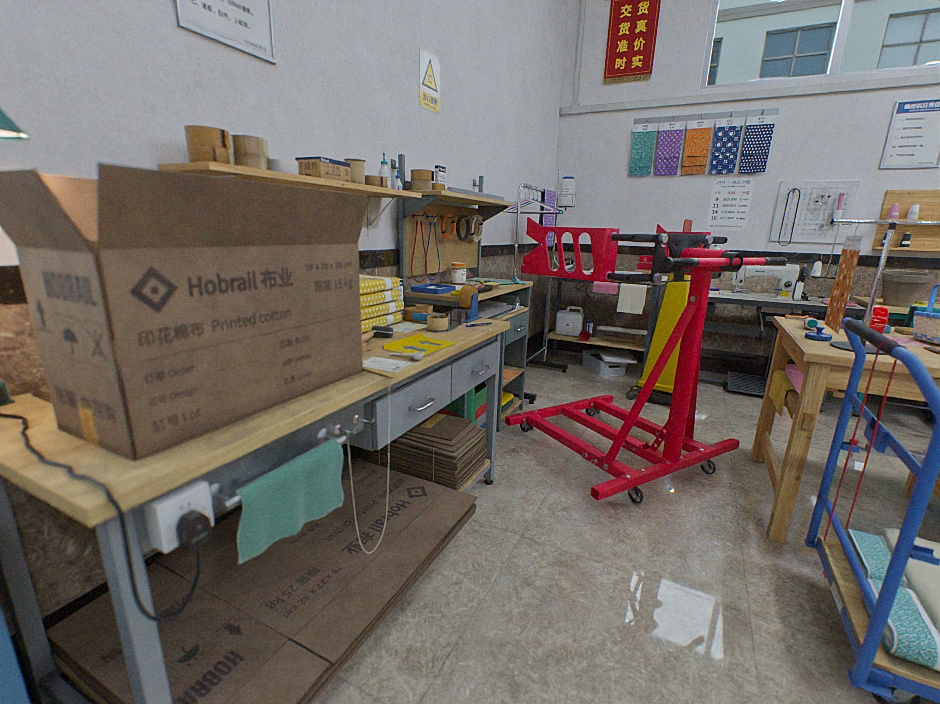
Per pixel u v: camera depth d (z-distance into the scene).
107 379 0.732
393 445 1.955
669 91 3.782
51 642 1.113
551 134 4.090
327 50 1.703
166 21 1.211
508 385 3.122
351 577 1.307
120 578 0.715
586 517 1.959
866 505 2.110
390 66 2.030
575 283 4.481
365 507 1.634
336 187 1.584
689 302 2.011
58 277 0.728
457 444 1.892
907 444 2.760
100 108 1.110
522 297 2.928
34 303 0.787
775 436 2.816
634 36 3.794
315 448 0.999
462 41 2.534
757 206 3.691
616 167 4.095
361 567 1.347
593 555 1.730
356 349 1.221
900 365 1.517
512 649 1.332
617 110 3.984
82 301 0.711
